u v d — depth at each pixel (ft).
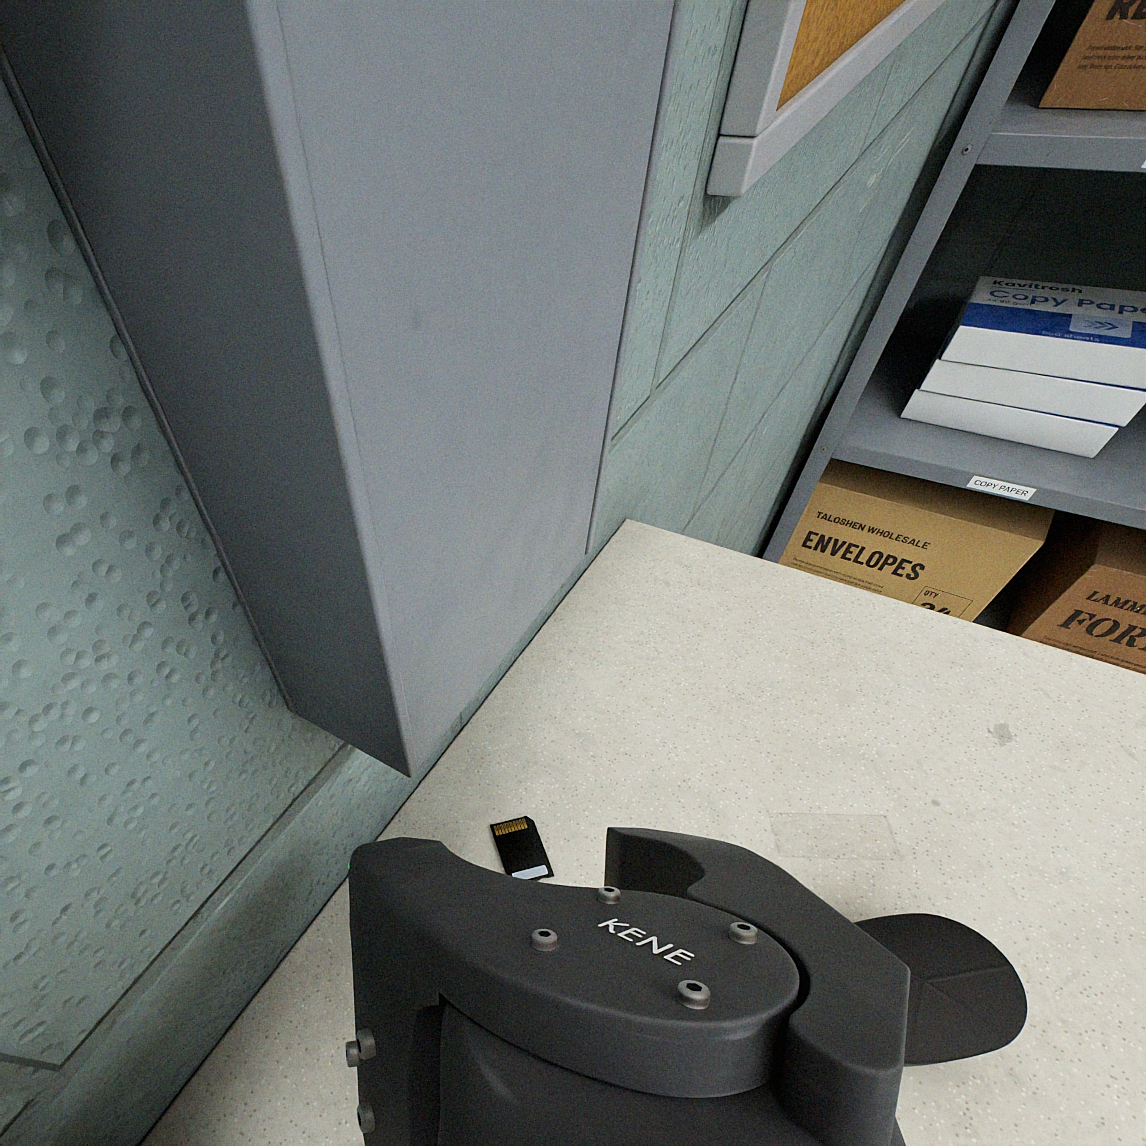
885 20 1.056
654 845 0.494
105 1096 0.615
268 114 0.189
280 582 0.403
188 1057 0.724
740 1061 0.246
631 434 1.050
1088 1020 0.686
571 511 0.565
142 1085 0.665
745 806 0.871
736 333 1.331
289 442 0.295
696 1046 0.242
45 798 0.401
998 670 0.954
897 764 0.883
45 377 0.295
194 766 0.507
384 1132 0.424
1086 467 3.280
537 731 0.978
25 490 0.310
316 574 0.369
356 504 0.303
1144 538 3.572
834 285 2.144
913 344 4.131
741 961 0.287
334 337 0.245
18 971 0.448
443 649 0.468
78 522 0.339
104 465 0.337
